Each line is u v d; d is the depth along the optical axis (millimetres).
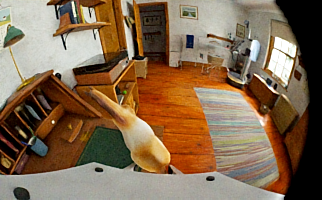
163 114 1476
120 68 803
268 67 970
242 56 1967
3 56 188
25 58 343
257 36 981
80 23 537
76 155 334
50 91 464
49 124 431
